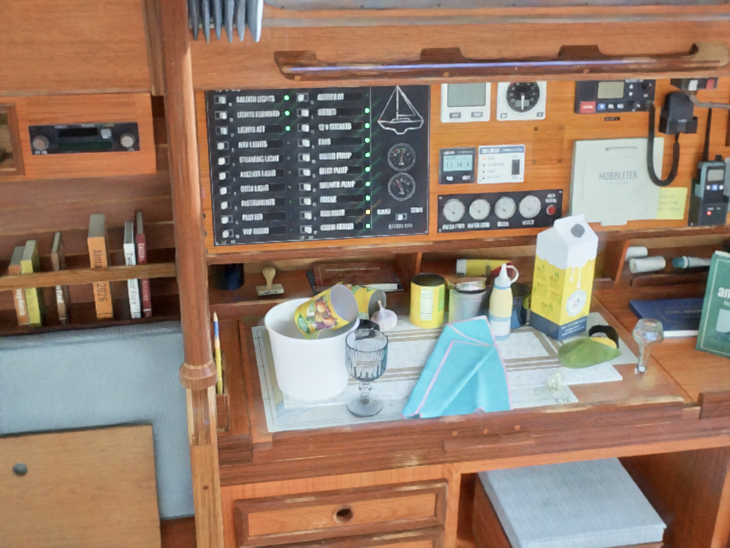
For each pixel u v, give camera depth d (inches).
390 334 77.66
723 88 79.91
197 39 58.36
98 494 75.09
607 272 89.86
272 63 60.97
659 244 96.94
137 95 60.87
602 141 78.04
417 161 76.61
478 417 64.95
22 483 73.79
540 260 76.41
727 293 73.31
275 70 61.52
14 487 73.73
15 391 73.74
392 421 64.14
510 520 76.87
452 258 93.03
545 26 61.90
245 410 67.01
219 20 53.65
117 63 59.00
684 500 79.55
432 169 77.19
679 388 70.74
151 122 61.77
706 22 63.85
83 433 73.98
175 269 79.33
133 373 75.72
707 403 68.25
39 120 60.36
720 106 71.96
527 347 75.91
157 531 76.56
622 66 63.18
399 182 76.82
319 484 65.70
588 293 77.12
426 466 66.81
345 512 68.86
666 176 81.39
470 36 61.63
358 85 63.67
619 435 68.97
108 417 75.97
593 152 78.18
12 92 59.61
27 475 73.75
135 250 83.00
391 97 74.61
